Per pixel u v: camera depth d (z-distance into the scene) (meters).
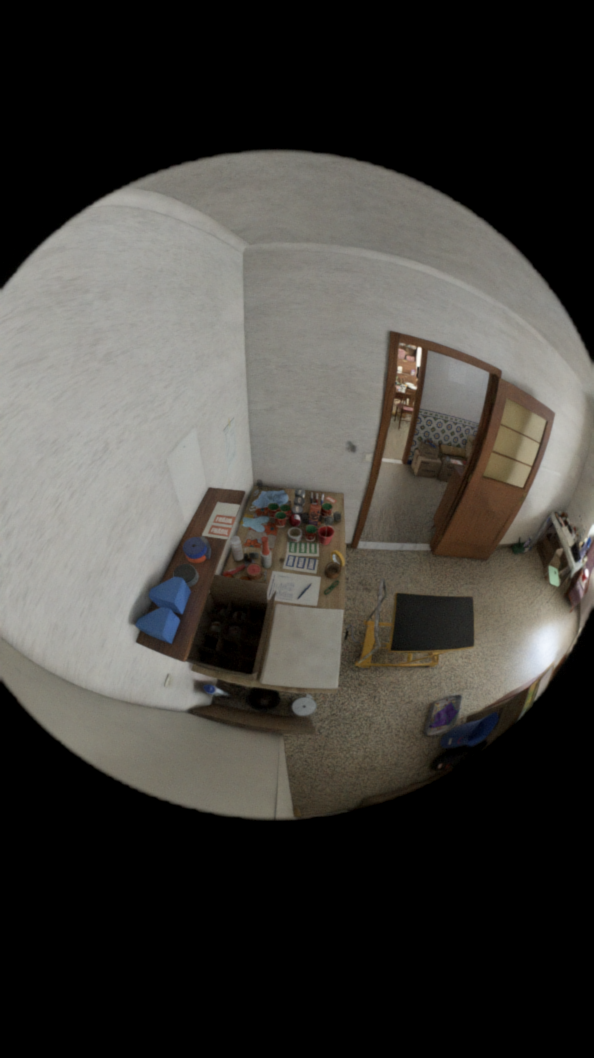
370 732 1.018
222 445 1.448
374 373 1.558
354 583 2.279
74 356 0.357
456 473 2.210
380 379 1.574
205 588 0.845
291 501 2.089
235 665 0.997
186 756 0.184
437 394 3.072
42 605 0.292
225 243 0.844
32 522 0.308
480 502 1.880
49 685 0.141
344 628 1.907
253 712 1.247
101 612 0.504
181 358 0.848
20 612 0.212
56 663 0.258
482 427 1.586
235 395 1.561
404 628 1.275
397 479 3.569
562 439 1.194
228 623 1.231
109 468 0.573
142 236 0.330
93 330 0.383
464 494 1.913
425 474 3.574
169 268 0.555
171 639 0.657
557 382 0.886
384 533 2.765
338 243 0.927
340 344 1.480
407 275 1.020
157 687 0.696
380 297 1.197
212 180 0.171
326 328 1.427
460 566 2.251
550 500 1.690
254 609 1.269
